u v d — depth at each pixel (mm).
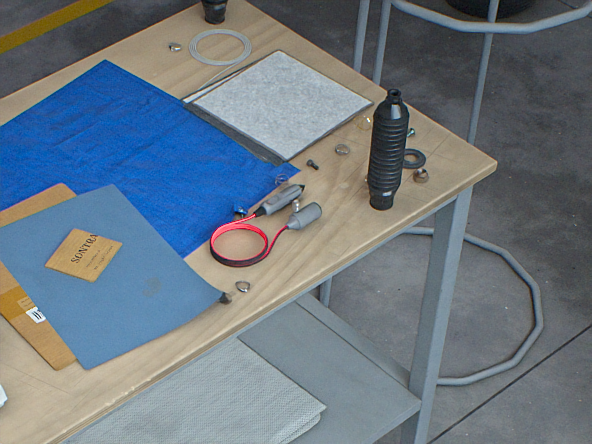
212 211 1882
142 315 1747
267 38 2149
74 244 1829
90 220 1864
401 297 2822
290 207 1888
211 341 1728
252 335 2429
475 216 2983
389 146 1792
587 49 3382
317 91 2048
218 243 1841
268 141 1971
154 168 1943
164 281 1787
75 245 1827
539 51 3378
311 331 2434
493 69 3331
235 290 1783
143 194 1906
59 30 3451
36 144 1979
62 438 1636
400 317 2784
